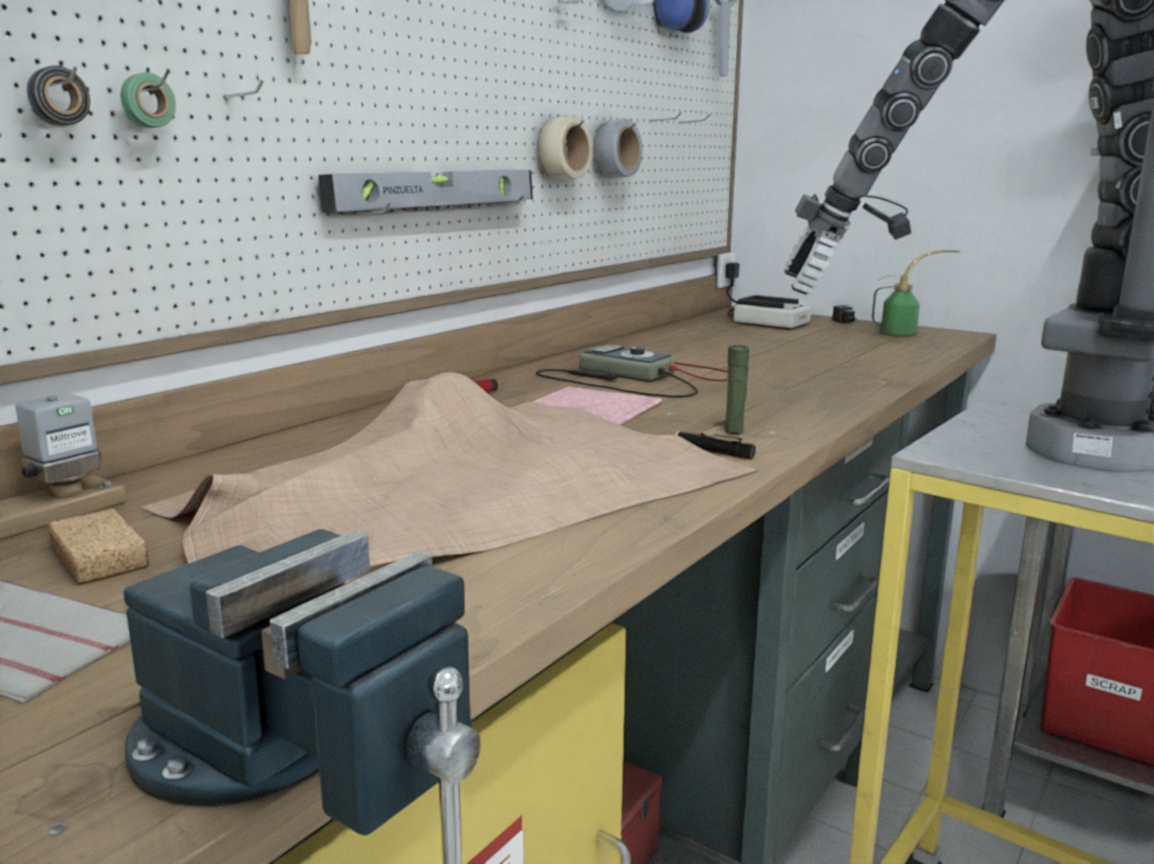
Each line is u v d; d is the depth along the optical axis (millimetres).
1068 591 1955
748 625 1476
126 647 761
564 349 1890
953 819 1893
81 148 1058
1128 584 2090
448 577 545
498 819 872
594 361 1703
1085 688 1812
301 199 1312
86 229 1079
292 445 1285
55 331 1069
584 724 974
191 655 568
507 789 876
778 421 1412
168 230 1159
